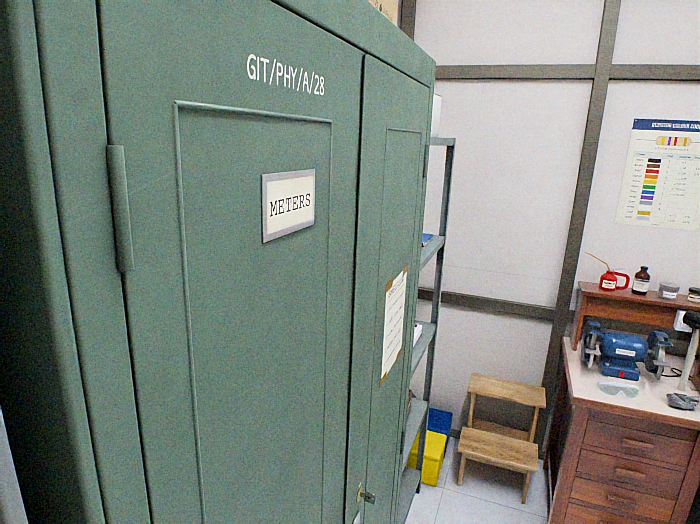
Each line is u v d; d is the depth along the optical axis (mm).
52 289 216
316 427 579
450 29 2244
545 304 2396
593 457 1849
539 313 2395
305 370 522
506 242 2395
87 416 247
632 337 1937
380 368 854
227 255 350
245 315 385
